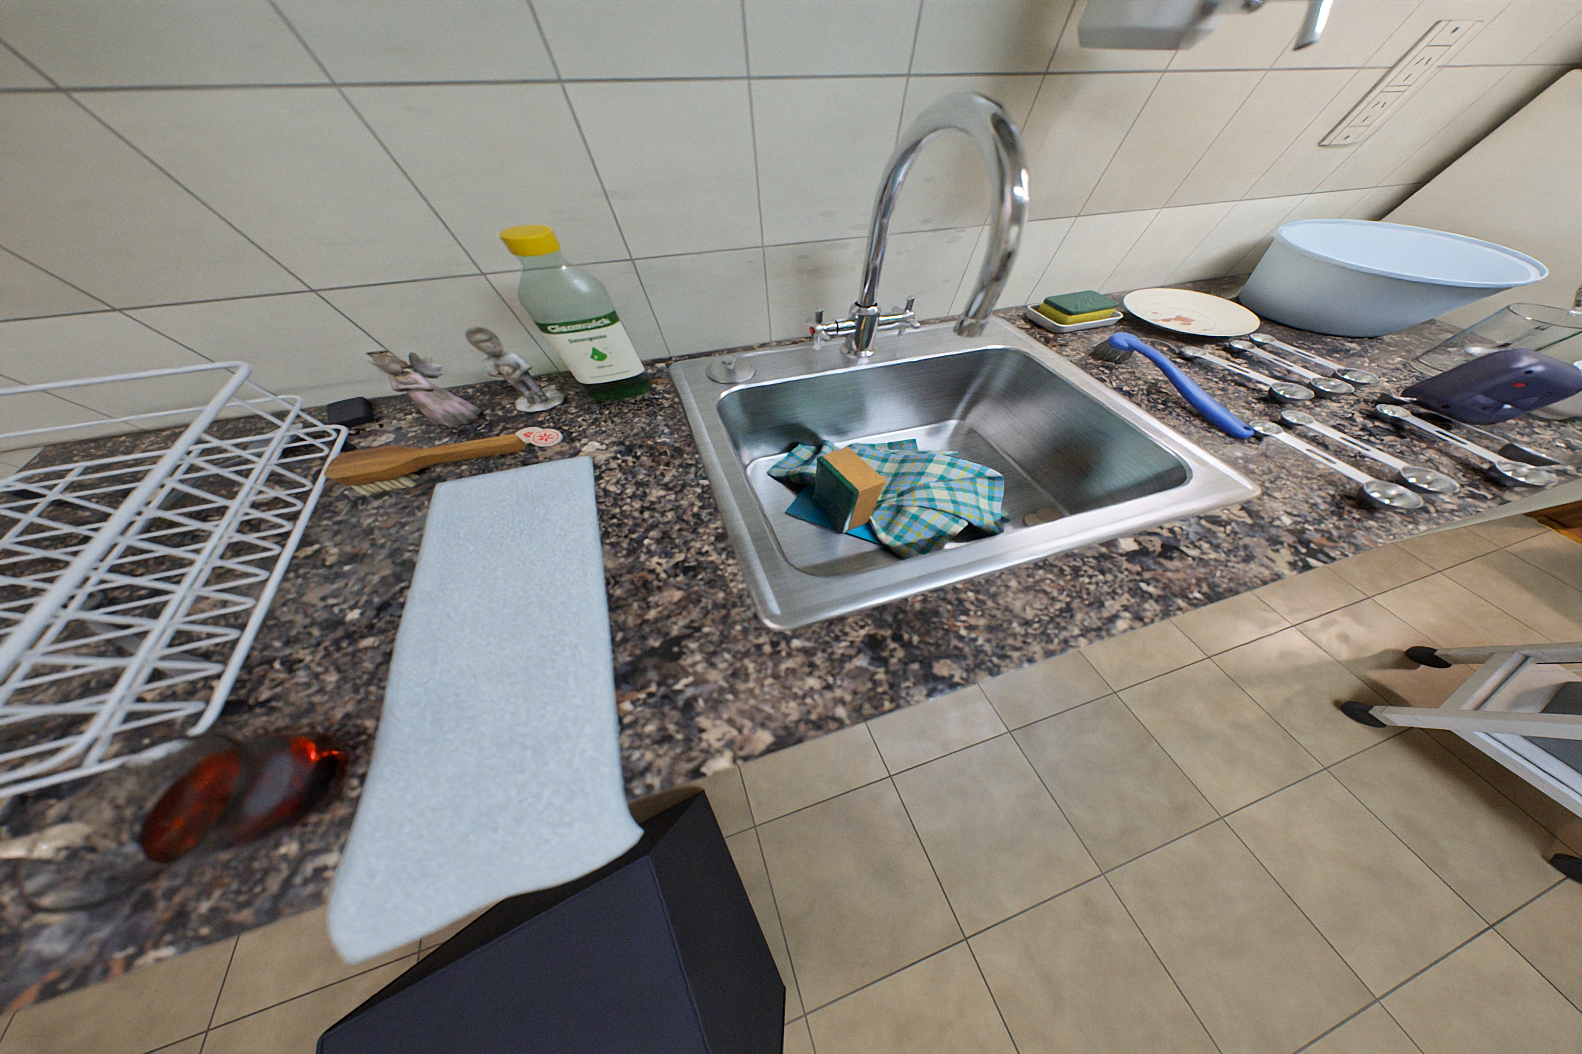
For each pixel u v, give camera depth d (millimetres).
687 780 246
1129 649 1107
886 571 338
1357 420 475
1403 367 550
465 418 457
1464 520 714
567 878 222
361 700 274
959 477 550
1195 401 473
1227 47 405
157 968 725
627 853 614
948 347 572
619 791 237
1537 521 1401
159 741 257
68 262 314
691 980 490
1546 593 1225
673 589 328
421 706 262
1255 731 980
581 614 307
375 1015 466
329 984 714
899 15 319
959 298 610
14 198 279
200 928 205
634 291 461
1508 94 553
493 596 314
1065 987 718
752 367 526
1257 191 584
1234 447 443
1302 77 453
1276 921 772
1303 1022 694
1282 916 777
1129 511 381
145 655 230
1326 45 429
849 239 476
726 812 873
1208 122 470
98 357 375
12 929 204
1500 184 580
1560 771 766
